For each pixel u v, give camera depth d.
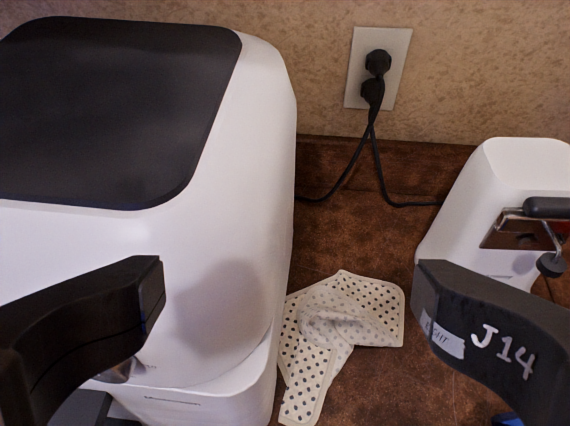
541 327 0.085
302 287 0.548
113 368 0.226
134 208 0.207
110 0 0.491
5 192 0.210
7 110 0.256
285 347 0.492
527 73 0.505
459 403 0.452
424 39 0.486
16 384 0.060
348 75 0.527
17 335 0.080
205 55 0.302
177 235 0.206
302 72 0.536
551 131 0.564
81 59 0.297
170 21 0.503
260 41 0.344
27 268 0.202
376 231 0.611
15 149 0.232
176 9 0.491
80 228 0.204
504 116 0.554
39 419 0.087
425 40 0.487
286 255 0.442
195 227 0.210
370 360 0.483
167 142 0.236
